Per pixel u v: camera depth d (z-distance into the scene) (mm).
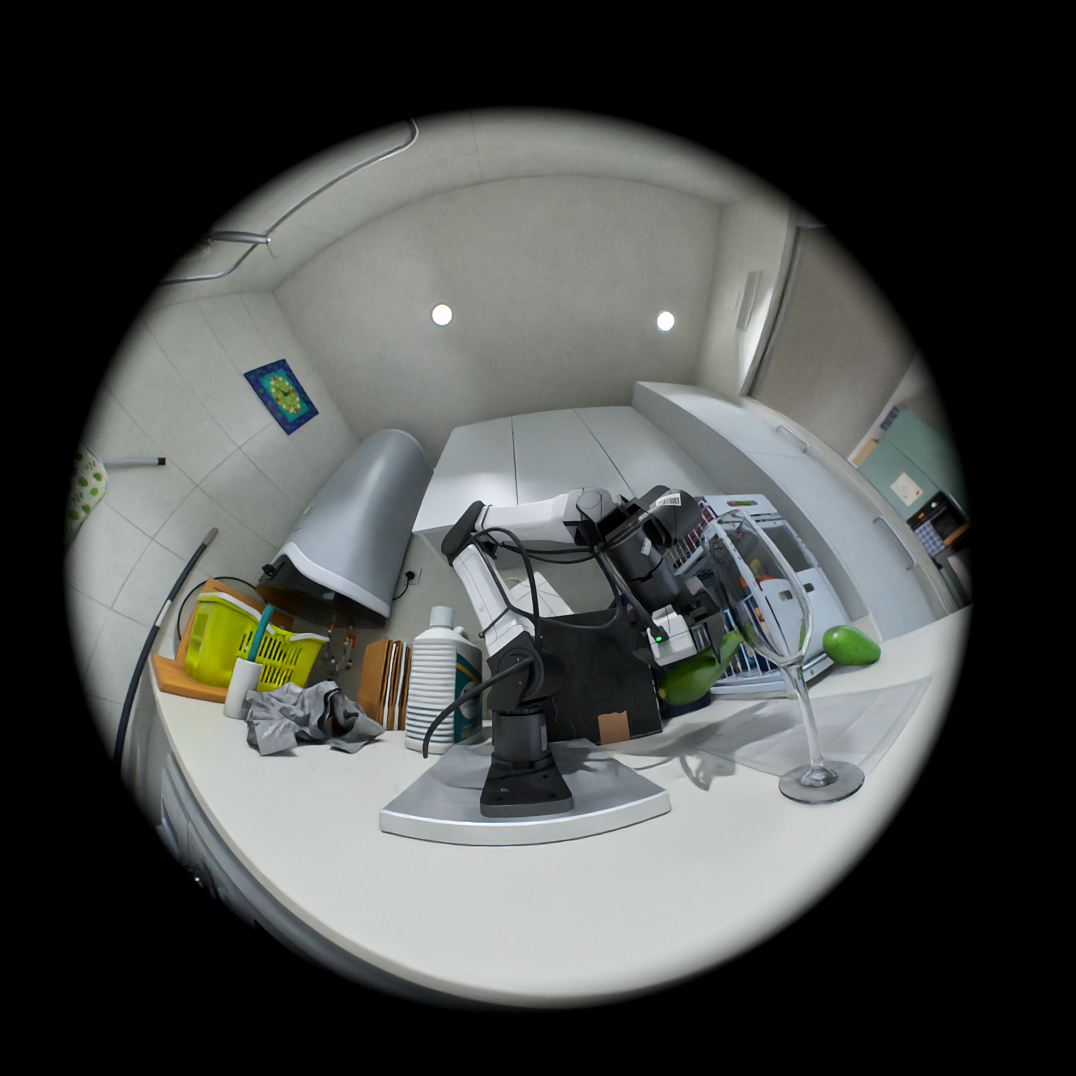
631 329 725
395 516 878
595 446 727
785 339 463
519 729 178
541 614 468
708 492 522
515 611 247
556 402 1122
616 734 264
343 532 616
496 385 1023
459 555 359
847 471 262
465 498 653
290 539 542
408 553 1019
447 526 600
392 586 816
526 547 744
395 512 879
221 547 401
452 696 306
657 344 767
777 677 211
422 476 1153
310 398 742
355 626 729
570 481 623
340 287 424
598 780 131
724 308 438
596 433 790
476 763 191
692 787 96
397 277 472
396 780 149
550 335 794
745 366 511
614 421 848
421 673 324
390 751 230
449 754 215
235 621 245
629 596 162
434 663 329
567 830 80
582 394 1074
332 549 568
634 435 753
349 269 368
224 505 407
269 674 302
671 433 710
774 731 110
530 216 304
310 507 635
